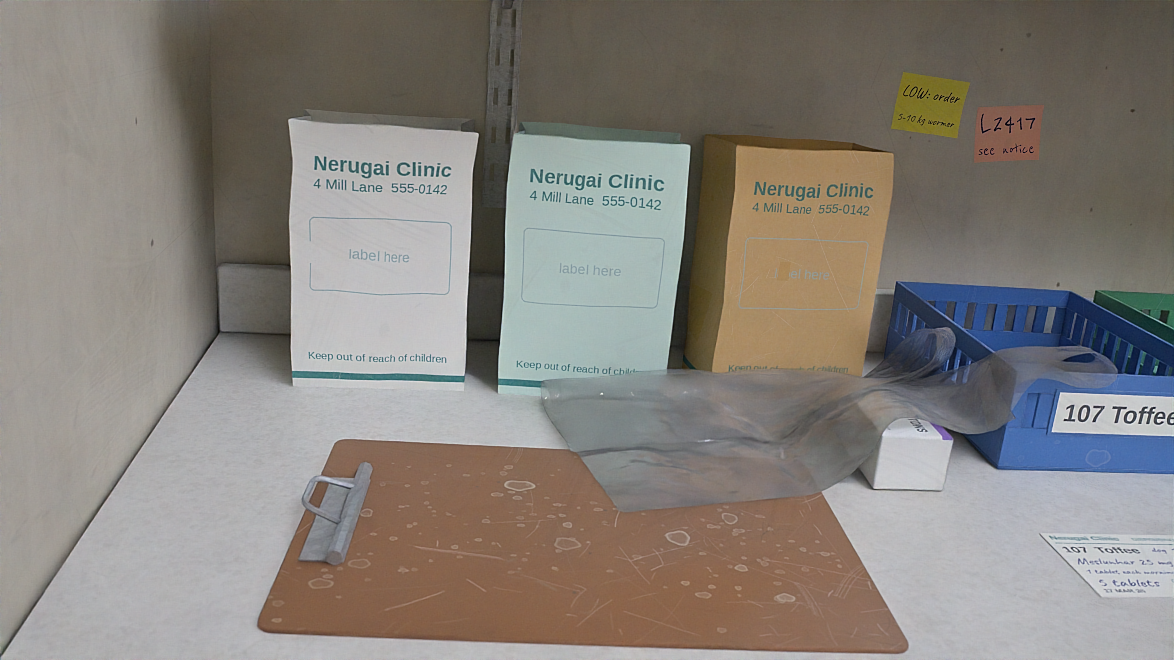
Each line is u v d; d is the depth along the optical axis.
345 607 0.515
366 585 0.536
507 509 0.627
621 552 0.587
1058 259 0.994
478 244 0.924
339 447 0.693
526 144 0.759
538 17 0.871
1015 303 0.960
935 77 0.925
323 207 0.762
